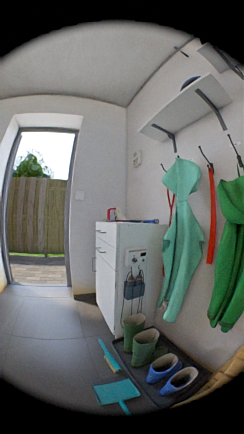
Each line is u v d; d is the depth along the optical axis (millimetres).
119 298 642
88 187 1196
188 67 326
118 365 357
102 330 720
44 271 1694
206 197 509
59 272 1762
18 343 350
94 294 1212
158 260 748
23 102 795
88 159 1188
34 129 1162
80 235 1168
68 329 673
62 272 1780
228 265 295
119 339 609
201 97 300
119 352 496
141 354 343
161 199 834
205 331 360
